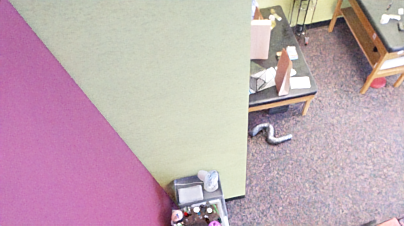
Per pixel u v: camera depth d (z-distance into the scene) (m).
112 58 1.043
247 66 1.225
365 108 3.464
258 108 3.101
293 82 3.041
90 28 0.917
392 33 2.893
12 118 0.702
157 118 1.438
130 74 1.132
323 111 3.480
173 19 0.948
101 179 1.156
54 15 0.855
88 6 0.851
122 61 1.065
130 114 1.365
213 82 1.275
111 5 0.862
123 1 0.859
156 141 1.641
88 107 1.181
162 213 2.129
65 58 1.002
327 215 2.944
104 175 1.195
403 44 2.826
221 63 1.178
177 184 2.170
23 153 0.715
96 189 1.090
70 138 0.972
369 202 2.976
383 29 2.925
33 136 0.771
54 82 0.946
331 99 3.548
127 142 1.588
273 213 2.984
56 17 0.862
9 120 0.690
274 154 3.272
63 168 0.887
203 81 1.256
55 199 0.809
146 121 1.443
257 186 3.120
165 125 1.510
